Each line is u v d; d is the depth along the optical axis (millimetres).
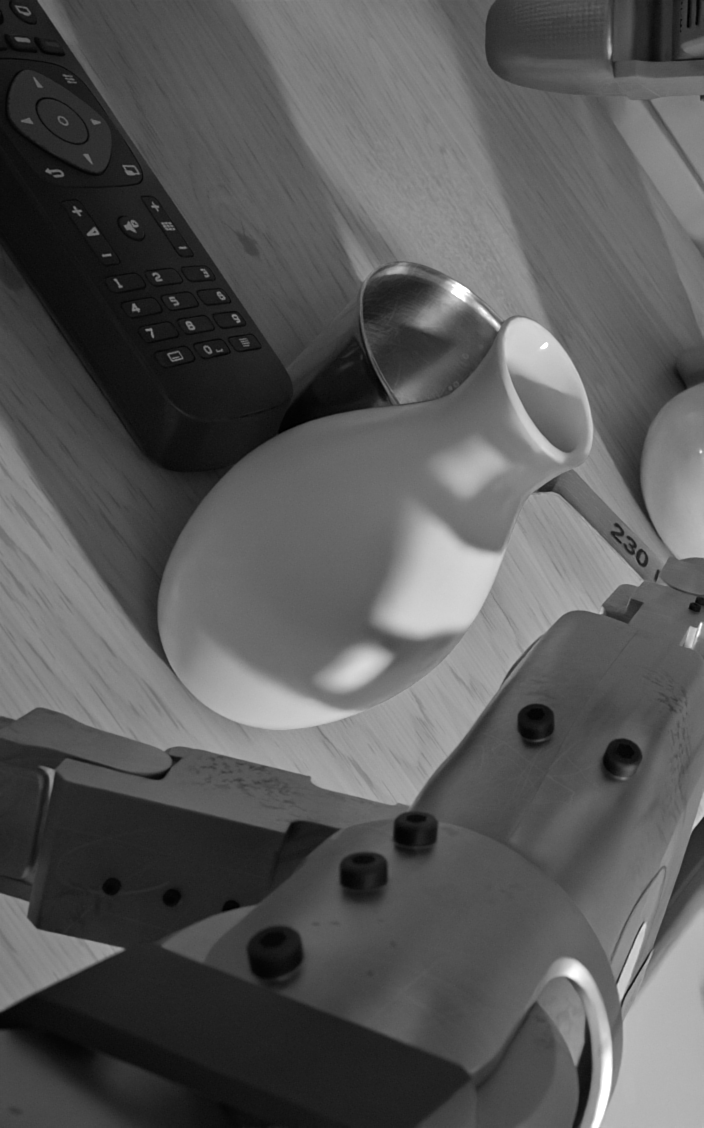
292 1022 143
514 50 296
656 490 554
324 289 477
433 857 186
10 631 318
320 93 538
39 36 393
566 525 523
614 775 221
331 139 528
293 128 511
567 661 243
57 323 371
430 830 189
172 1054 134
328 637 314
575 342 600
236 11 520
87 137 387
